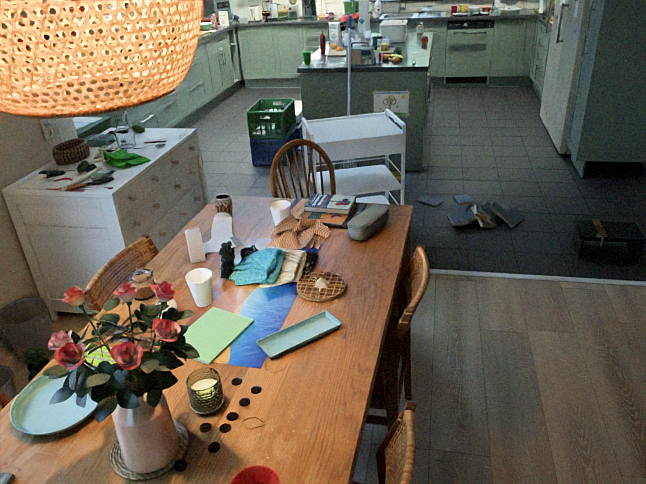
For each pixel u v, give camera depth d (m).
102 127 3.706
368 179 3.685
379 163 4.901
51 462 1.321
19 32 0.855
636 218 3.871
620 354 2.652
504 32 6.994
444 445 2.233
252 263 1.994
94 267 2.901
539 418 2.331
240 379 1.535
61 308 3.086
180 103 6.123
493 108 6.483
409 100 4.578
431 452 2.206
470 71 7.300
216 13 7.665
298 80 7.877
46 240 2.875
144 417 1.207
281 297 1.887
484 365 2.634
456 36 7.125
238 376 1.553
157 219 3.130
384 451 1.453
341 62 4.744
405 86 4.529
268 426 1.385
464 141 5.502
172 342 1.217
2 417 1.460
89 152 3.163
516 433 2.267
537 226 3.843
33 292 3.091
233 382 1.526
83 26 0.875
